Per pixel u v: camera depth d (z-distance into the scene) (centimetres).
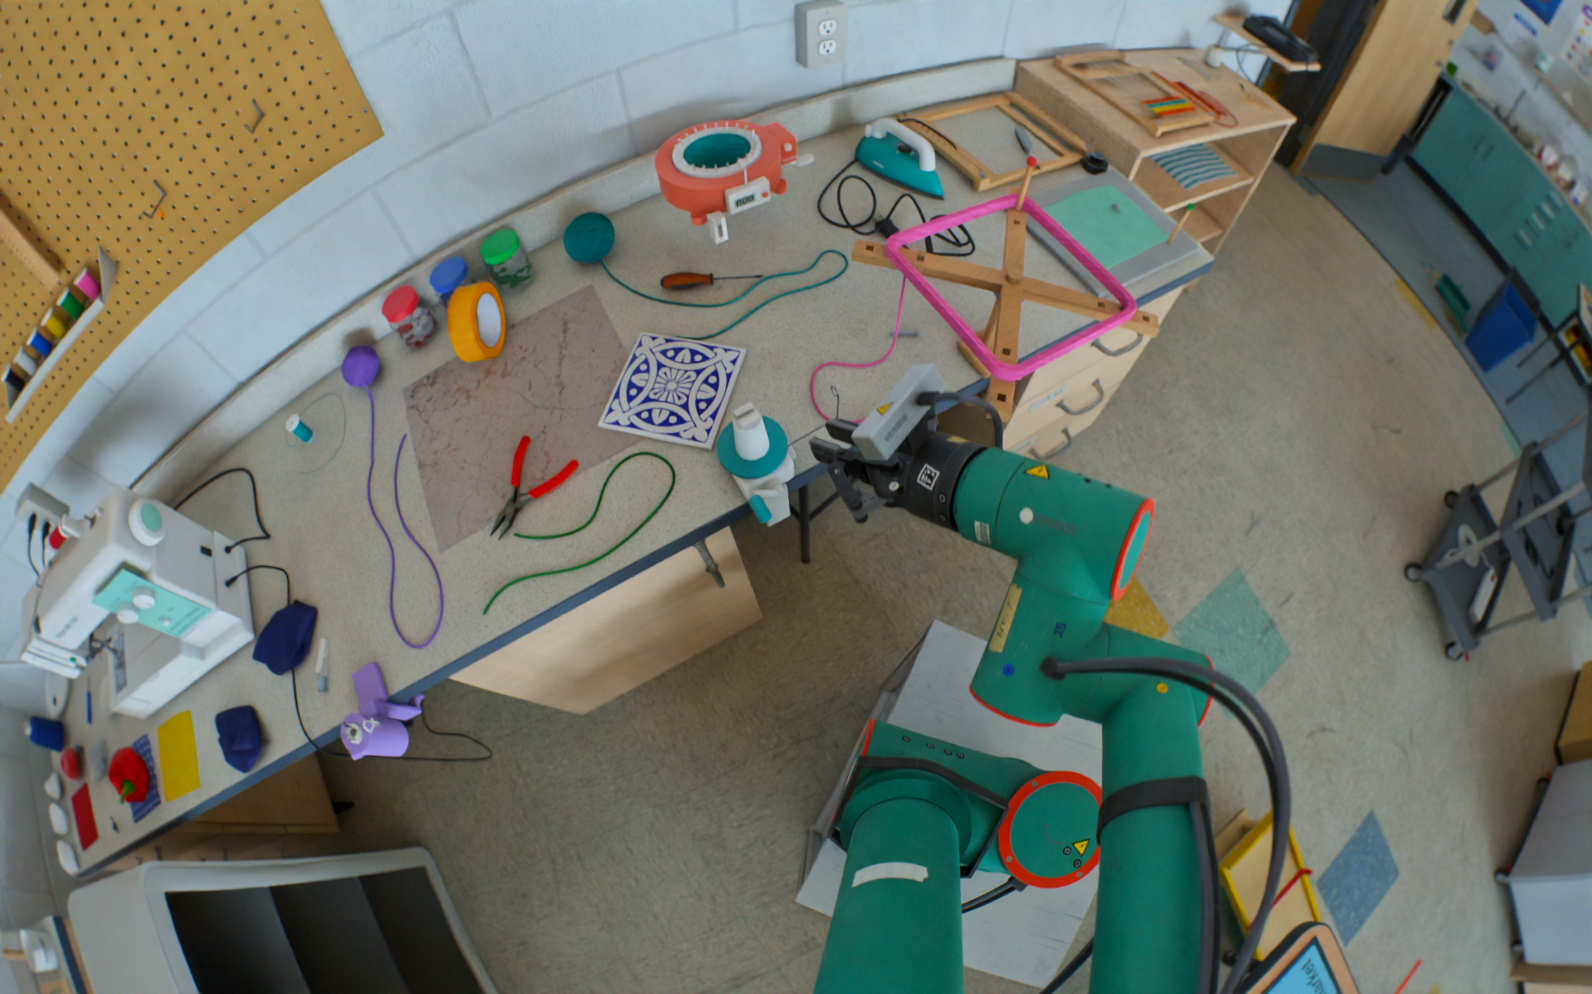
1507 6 116.2
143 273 45.4
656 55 76.0
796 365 79.9
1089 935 107.9
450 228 80.9
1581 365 176.5
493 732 128.8
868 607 141.9
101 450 57.0
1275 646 134.0
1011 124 104.9
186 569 52.8
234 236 53.7
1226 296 184.2
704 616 108.1
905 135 88.2
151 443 65.5
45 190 24.7
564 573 68.7
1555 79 114.0
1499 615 130.2
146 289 47.3
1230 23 111.7
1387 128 190.4
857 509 52.9
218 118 40.1
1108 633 43.1
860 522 54.2
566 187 85.8
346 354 76.5
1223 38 123.8
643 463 74.3
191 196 44.5
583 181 86.1
